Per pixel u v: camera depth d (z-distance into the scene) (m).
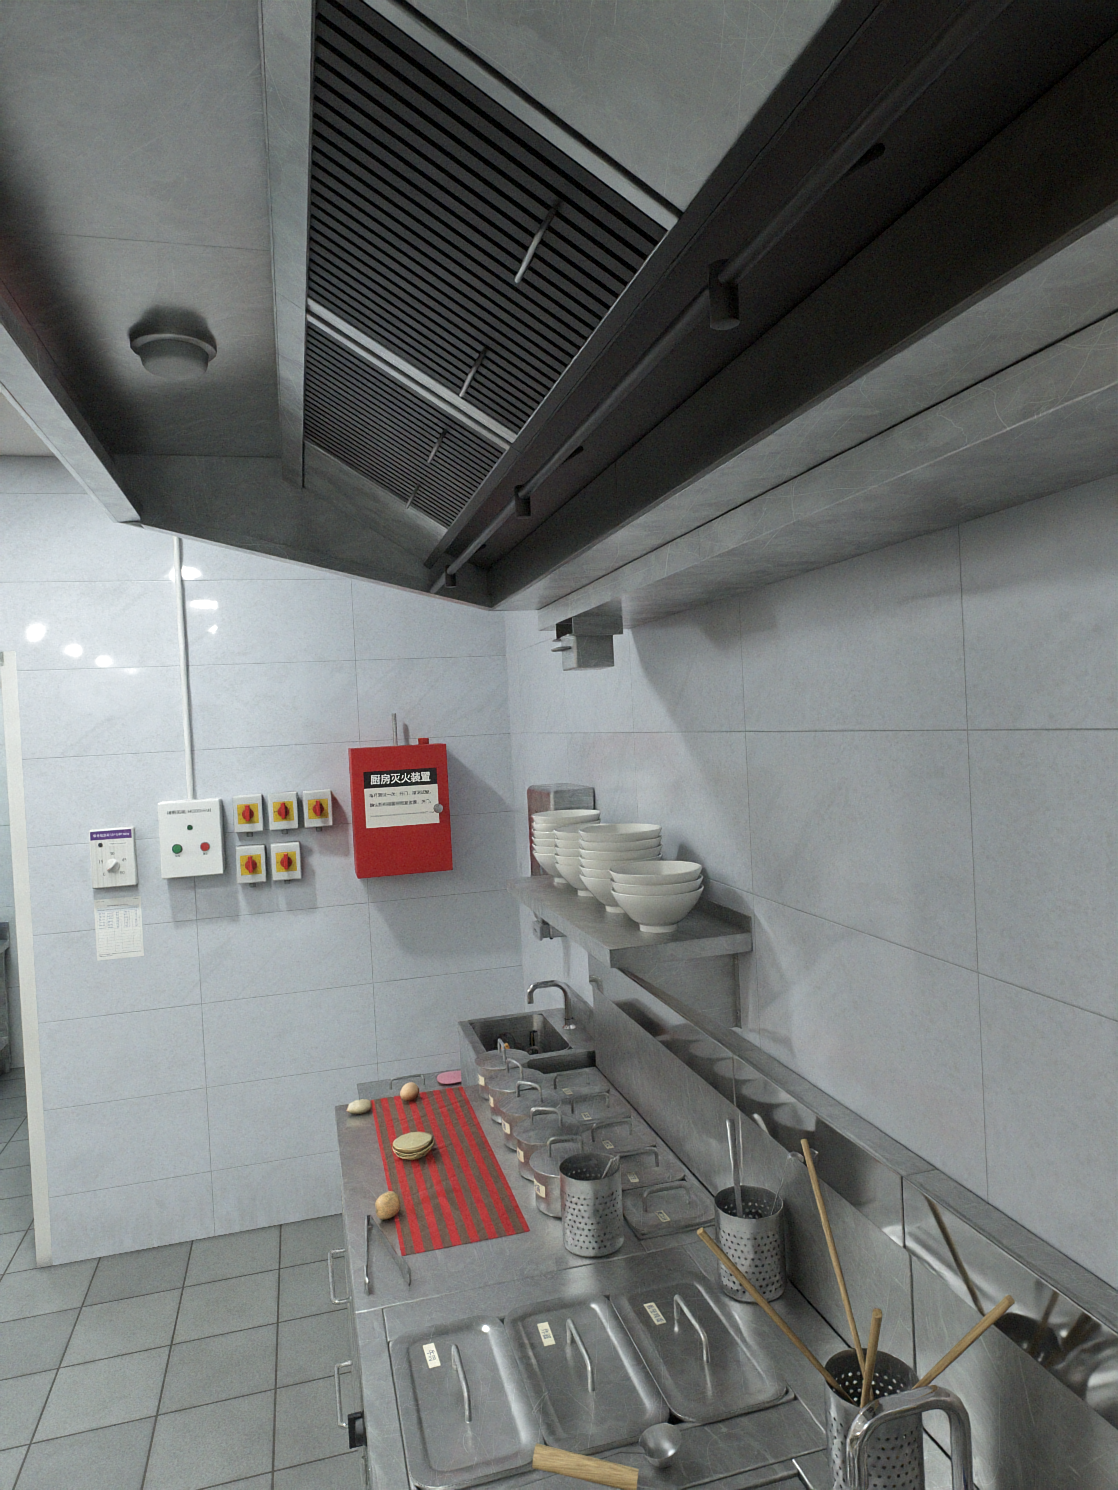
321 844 3.480
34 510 3.227
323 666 3.480
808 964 1.571
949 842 1.212
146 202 1.073
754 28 0.550
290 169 0.919
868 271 0.735
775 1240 1.604
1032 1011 1.089
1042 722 1.051
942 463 0.862
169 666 3.341
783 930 1.647
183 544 3.352
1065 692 1.017
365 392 1.379
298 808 3.458
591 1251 1.676
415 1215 1.853
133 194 1.056
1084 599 0.986
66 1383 2.643
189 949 3.361
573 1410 1.303
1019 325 0.679
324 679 3.482
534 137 0.720
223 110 0.923
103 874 3.245
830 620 1.452
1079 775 1.005
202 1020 3.374
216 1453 2.356
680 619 2.009
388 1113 2.353
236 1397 2.552
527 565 1.826
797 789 1.575
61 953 3.253
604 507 1.369
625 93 0.641
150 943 3.327
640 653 2.250
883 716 1.334
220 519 2.051
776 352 0.876
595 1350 1.425
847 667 1.414
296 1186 3.460
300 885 3.461
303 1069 3.466
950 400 0.829
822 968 1.529
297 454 1.838
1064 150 0.549
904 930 1.314
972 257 0.625
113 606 3.293
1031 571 1.054
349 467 1.765
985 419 0.789
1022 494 1.010
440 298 1.017
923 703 1.248
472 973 3.630
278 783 3.440
